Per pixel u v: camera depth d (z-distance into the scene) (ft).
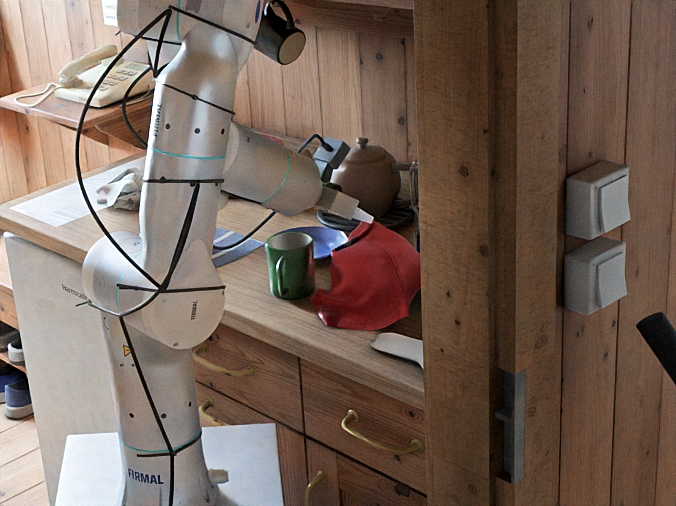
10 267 9.108
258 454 6.414
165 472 5.918
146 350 5.722
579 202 4.759
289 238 6.992
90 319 8.364
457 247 4.823
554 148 4.604
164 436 5.789
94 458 6.628
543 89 4.475
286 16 7.797
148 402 5.772
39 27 11.128
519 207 4.580
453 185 4.734
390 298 6.395
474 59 4.453
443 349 5.073
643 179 5.080
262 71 8.830
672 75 4.999
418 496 6.248
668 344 4.487
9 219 8.760
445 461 5.289
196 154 5.222
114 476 6.441
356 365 6.156
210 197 5.310
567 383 5.170
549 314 4.869
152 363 5.702
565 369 5.134
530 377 4.911
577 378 5.202
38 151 11.894
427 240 4.943
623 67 4.803
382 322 6.414
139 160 9.453
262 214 8.093
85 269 5.799
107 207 8.657
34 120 11.758
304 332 6.527
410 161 7.936
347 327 6.491
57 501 6.315
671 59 4.965
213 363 7.389
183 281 5.320
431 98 4.680
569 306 4.964
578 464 5.387
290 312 6.762
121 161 9.504
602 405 5.368
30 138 11.938
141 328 5.497
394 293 6.381
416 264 6.484
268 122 8.961
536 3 4.326
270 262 6.878
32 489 10.848
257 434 6.589
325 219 7.725
